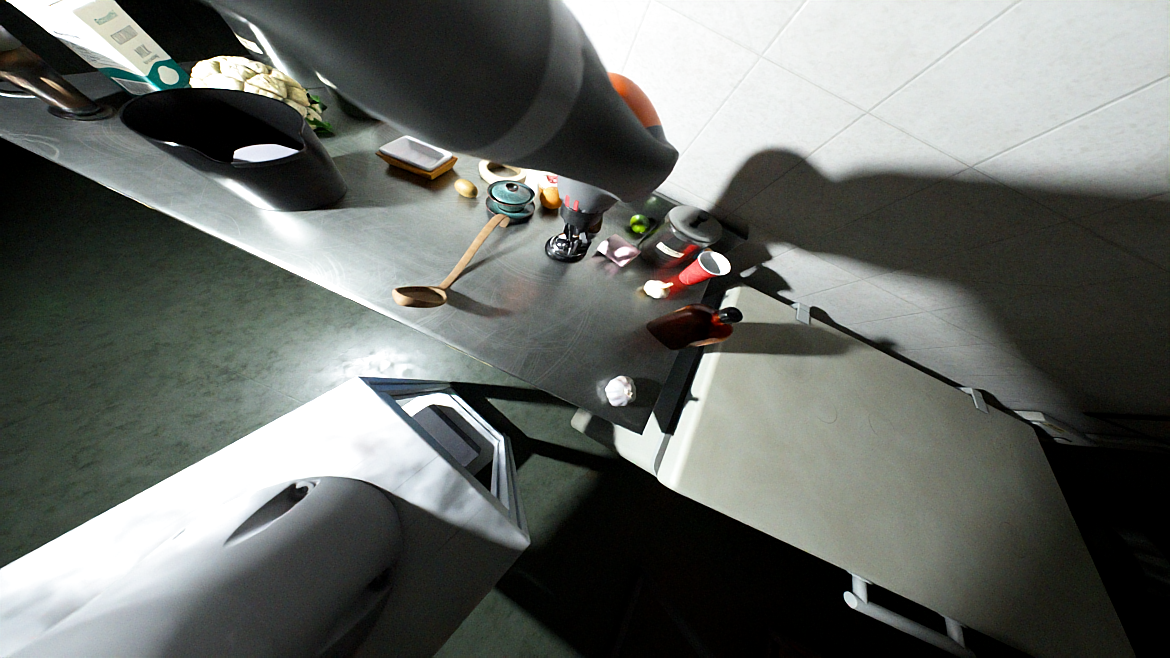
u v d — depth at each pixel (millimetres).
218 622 181
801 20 379
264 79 501
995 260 539
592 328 553
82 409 819
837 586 1142
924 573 486
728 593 1027
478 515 365
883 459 587
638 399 503
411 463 373
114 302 964
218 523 269
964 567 513
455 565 335
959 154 431
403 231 546
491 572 341
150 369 903
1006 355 723
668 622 940
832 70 408
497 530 362
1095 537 1364
